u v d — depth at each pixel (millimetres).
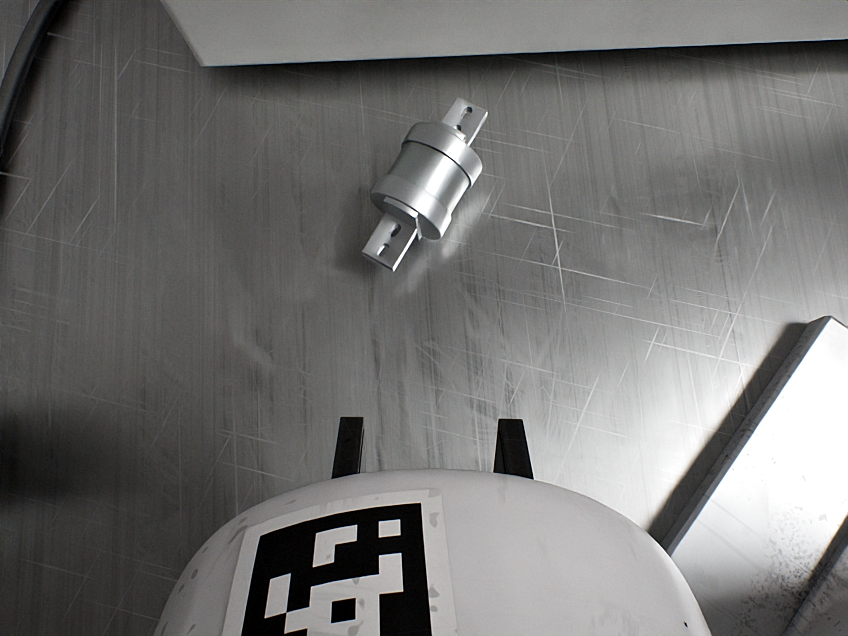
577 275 250
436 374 243
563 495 91
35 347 249
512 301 248
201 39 243
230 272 253
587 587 77
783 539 216
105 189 262
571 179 258
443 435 238
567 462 235
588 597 76
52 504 237
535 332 245
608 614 75
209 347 247
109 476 238
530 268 251
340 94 268
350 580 75
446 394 241
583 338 244
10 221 260
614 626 74
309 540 81
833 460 221
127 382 245
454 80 268
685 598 86
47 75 273
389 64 270
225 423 241
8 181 263
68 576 231
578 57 269
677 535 218
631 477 234
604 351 243
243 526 89
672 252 250
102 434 241
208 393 244
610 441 236
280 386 243
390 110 266
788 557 215
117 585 230
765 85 264
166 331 249
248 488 236
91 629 227
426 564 76
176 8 226
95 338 249
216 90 270
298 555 79
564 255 251
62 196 262
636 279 249
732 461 222
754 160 257
